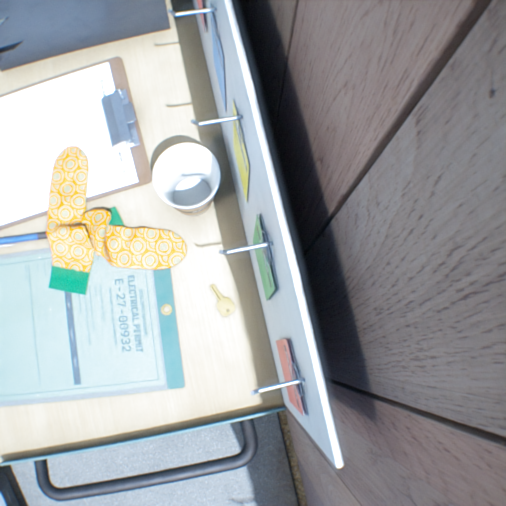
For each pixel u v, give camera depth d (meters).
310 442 1.034
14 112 0.854
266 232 0.504
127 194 0.843
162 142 0.858
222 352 0.813
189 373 0.807
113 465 1.597
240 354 0.813
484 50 0.157
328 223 0.478
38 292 0.815
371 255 0.345
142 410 0.796
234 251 0.460
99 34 0.848
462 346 0.229
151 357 0.807
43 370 0.798
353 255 0.392
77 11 0.770
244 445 0.831
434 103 0.204
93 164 0.845
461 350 0.231
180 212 0.816
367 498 0.531
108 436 0.788
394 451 0.384
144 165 0.848
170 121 0.863
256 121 0.405
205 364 0.810
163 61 0.879
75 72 0.868
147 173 0.846
